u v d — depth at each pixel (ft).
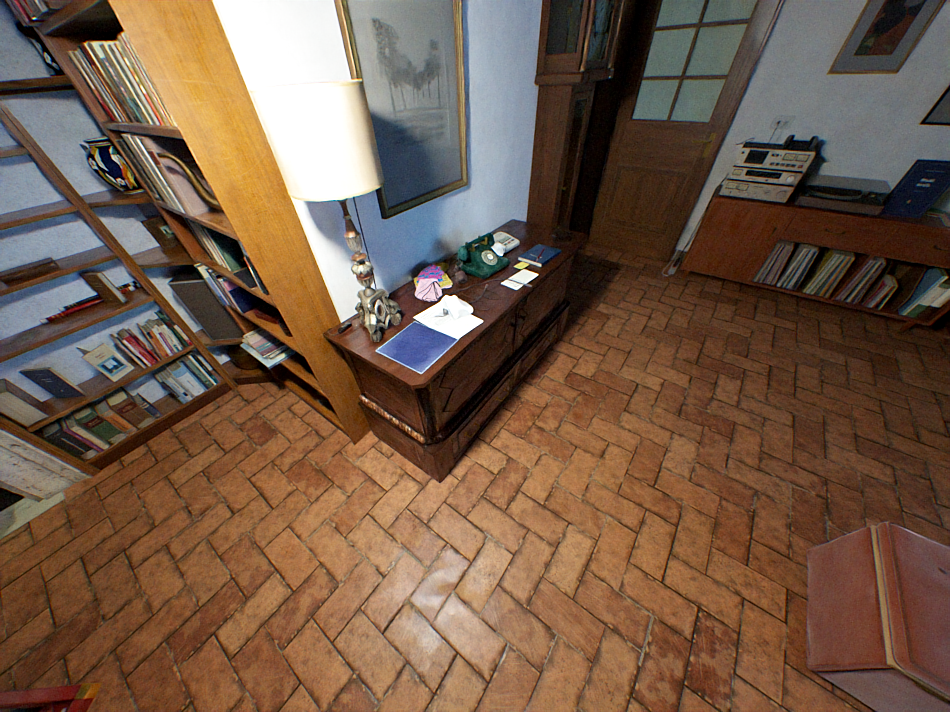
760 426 5.795
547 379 6.899
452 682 3.583
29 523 5.128
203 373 6.520
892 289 7.064
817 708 3.294
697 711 3.329
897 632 2.770
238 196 2.975
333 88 2.265
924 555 3.113
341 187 2.648
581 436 5.828
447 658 3.732
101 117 3.699
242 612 4.144
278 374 6.937
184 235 4.740
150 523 5.042
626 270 10.174
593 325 8.190
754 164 7.239
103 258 4.733
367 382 4.843
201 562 4.599
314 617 4.074
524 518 4.837
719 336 7.650
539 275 5.080
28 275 4.344
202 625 4.061
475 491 5.179
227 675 3.707
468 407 5.020
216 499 5.283
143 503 5.293
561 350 7.555
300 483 5.422
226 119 2.687
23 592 4.411
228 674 3.713
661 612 3.941
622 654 3.682
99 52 2.873
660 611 3.949
